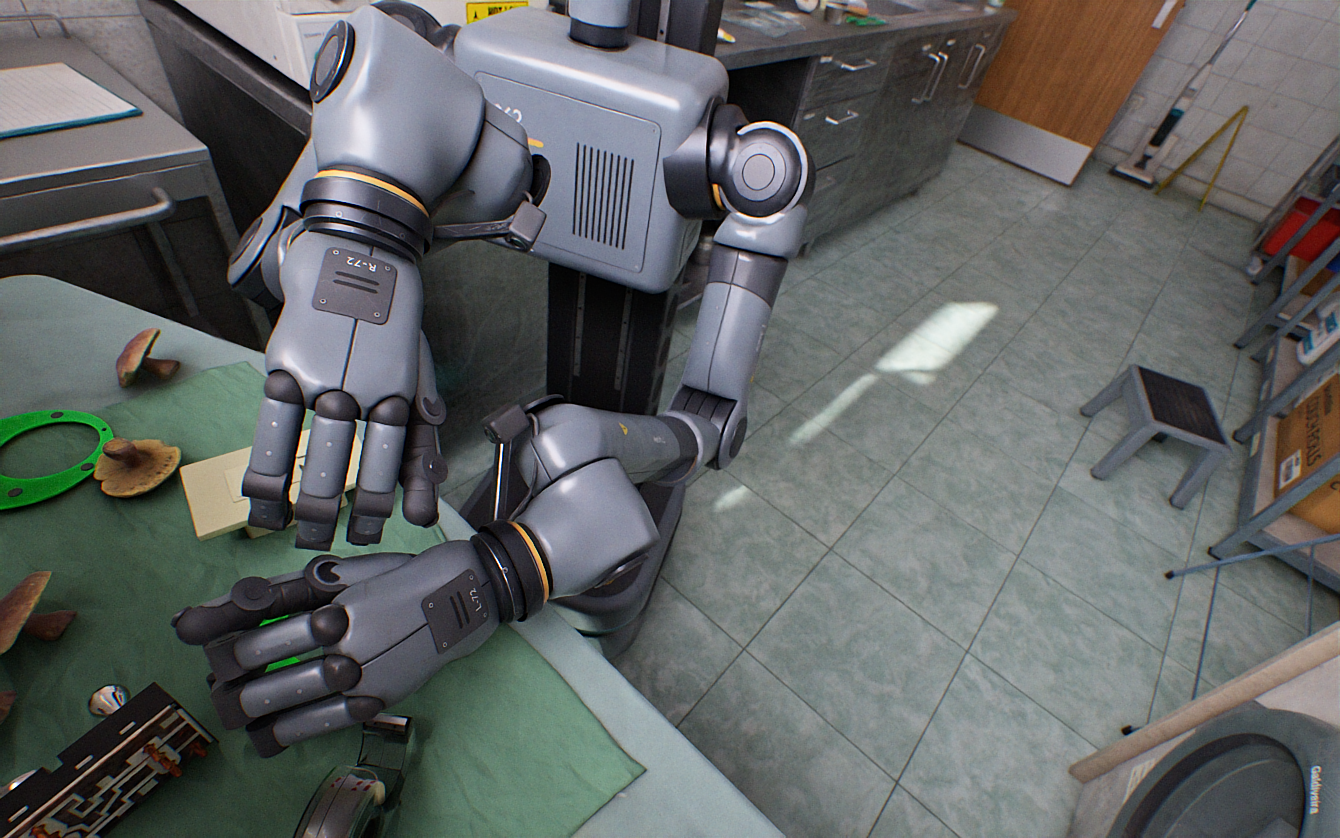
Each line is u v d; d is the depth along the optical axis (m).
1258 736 0.867
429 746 0.387
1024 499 1.916
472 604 0.359
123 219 0.803
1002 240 3.283
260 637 0.293
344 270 0.313
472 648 0.367
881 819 1.212
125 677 0.385
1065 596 1.676
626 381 1.135
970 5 2.734
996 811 1.258
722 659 1.387
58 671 0.382
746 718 1.305
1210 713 1.069
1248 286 3.407
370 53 0.306
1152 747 1.174
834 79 1.979
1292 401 2.327
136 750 0.322
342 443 0.297
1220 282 3.380
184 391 0.549
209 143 1.221
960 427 2.112
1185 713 1.099
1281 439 2.093
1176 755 0.993
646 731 0.415
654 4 0.741
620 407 1.180
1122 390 2.118
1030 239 3.356
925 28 2.237
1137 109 4.342
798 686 1.373
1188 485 1.953
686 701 1.308
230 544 0.457
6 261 1.192
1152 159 4.411
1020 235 3.371
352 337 0.302
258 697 0.293
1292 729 0.803
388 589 0.323
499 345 1.483
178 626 0.271
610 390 1.161
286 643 0.293
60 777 0.301
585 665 0.440
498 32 0.647
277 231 0.568
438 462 0.331
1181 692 1.527
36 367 0.542
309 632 0.296
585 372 1.150
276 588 0.299
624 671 1.331
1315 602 1.817
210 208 0.929
